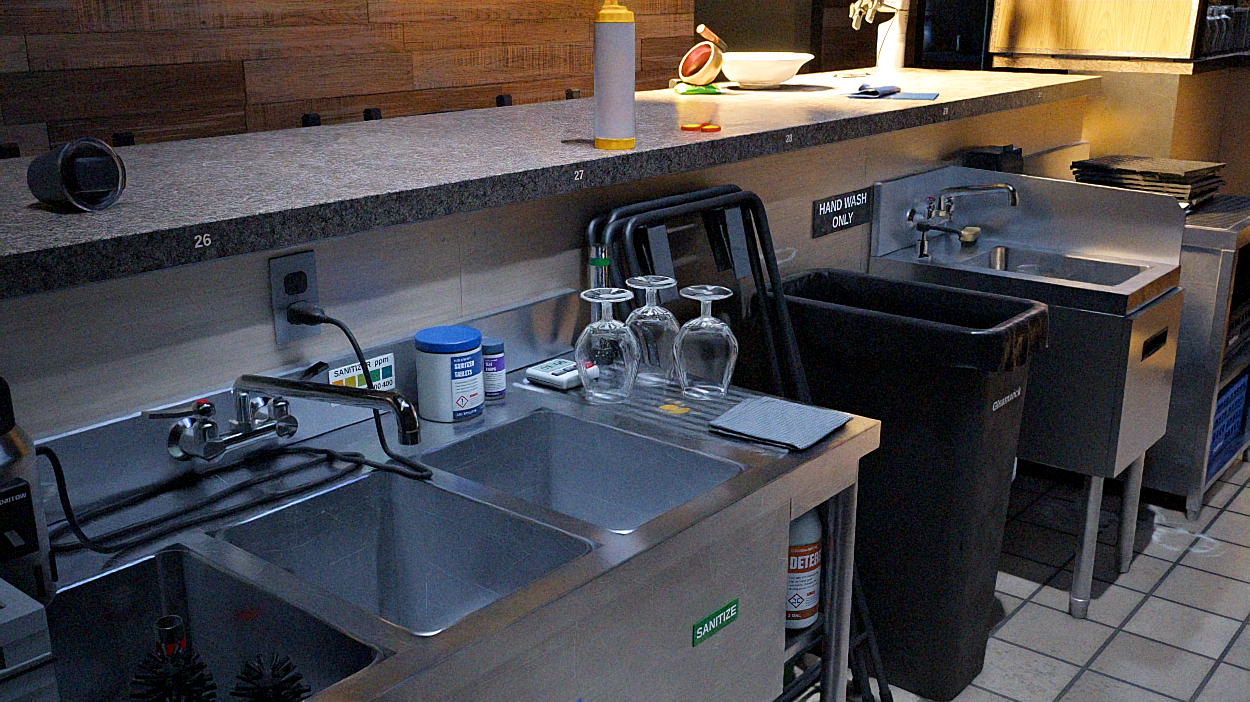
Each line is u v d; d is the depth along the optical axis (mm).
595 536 1326
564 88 4335
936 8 8340
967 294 2360
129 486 1422
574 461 1709
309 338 1621
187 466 1477
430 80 3857
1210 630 2631
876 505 2336
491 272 1862
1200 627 2643
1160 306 2574
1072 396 2553
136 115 3128
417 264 1744
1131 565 2926
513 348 1884
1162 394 2714
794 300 2310
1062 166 3534
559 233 1964
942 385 2177
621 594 1275
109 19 3028
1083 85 3521
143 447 1427
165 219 1437
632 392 1795
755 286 2416
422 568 1514
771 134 2313
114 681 1279
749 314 2401
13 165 1876
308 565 1451
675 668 1392
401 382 1719
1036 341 2215
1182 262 3044
